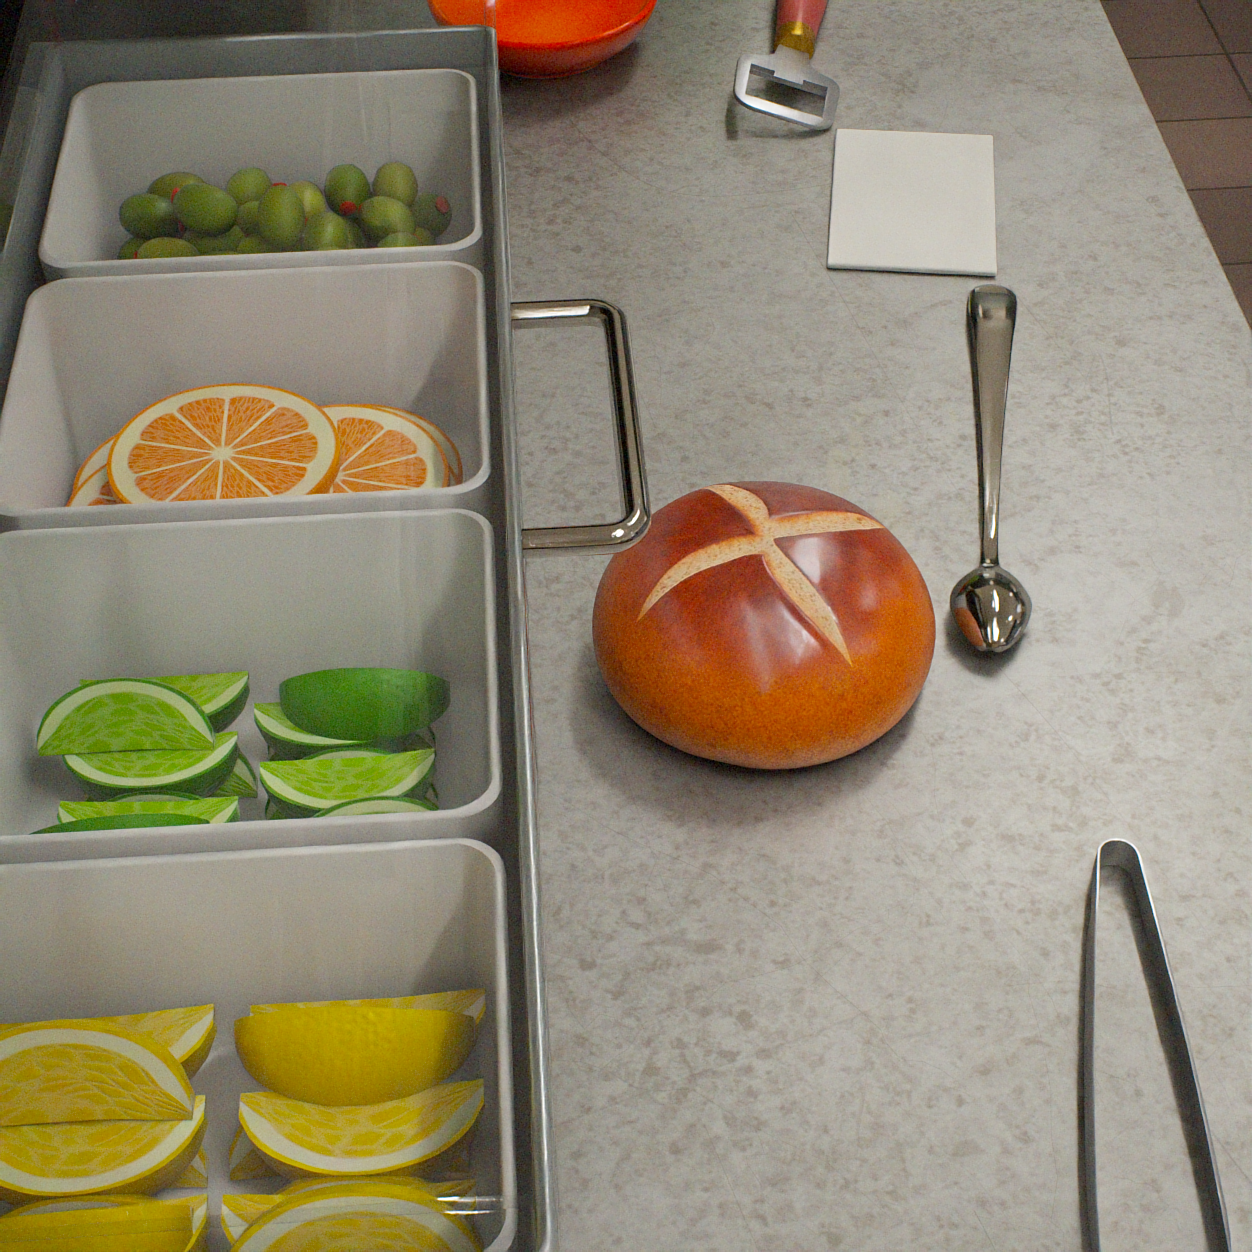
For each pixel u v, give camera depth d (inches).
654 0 36.69
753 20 38.21
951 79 36.68
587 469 29.38
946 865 24.31
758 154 35.06
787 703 24.47
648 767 25.43
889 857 24.40
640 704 25.17
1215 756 25.46
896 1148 21.69
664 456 29.56
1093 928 23.14
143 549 24.05
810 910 23.87
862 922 23.74
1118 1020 22.77
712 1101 22.11
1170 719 25.90
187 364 28.18
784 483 26.39
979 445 29.47
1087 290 32.24
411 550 24.31
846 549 25.18
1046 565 27.89
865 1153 21.65
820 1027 22.75
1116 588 27.56
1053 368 30.88
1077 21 38.04
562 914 23.87
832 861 24.37
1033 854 24.41
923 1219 21.11
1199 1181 21.39
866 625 24.76
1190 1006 22.89
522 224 33.68
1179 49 107.77
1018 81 36.60
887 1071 22.34
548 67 36.09
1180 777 25.23
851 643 24.62
